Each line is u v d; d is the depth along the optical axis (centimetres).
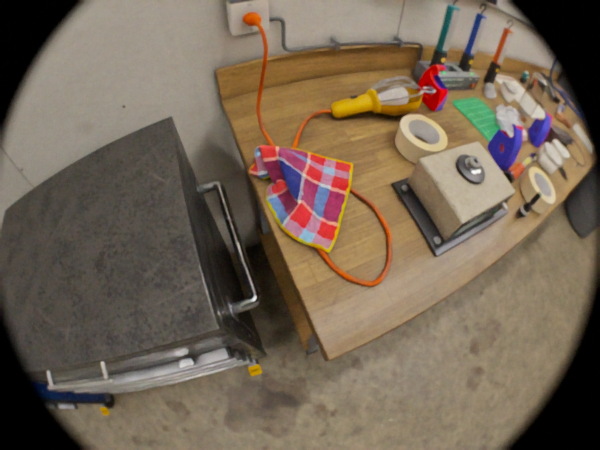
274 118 63.1
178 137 63.1
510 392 101.7
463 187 44.3
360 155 57.8
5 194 49.3
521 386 102.0
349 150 58.4
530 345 114.2
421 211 50.5
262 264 143.6
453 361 116.7
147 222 46.0
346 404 109.8
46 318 35.4
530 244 148.4
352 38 65.5
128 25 39.4
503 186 45.0
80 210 47.3
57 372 34.2
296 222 47.3
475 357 116.3
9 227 44.8
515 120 65.5
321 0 52.3
